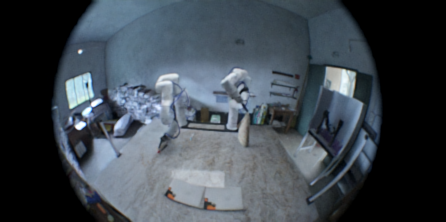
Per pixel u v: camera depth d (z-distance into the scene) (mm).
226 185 482
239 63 2111
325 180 714
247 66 2121
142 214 202
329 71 1706
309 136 2065
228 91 657
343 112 729
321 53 1243
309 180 908
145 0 898
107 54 1987
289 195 337
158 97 2287
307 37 1493
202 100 2554
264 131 1024
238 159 682
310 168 1131
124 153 567
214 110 2641
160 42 1971
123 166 449
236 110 985
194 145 814
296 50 1753
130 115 2643
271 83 2179
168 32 1858
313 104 1777
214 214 306
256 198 380
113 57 2076
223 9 1558
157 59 2169
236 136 952
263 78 2192
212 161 663
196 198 382
